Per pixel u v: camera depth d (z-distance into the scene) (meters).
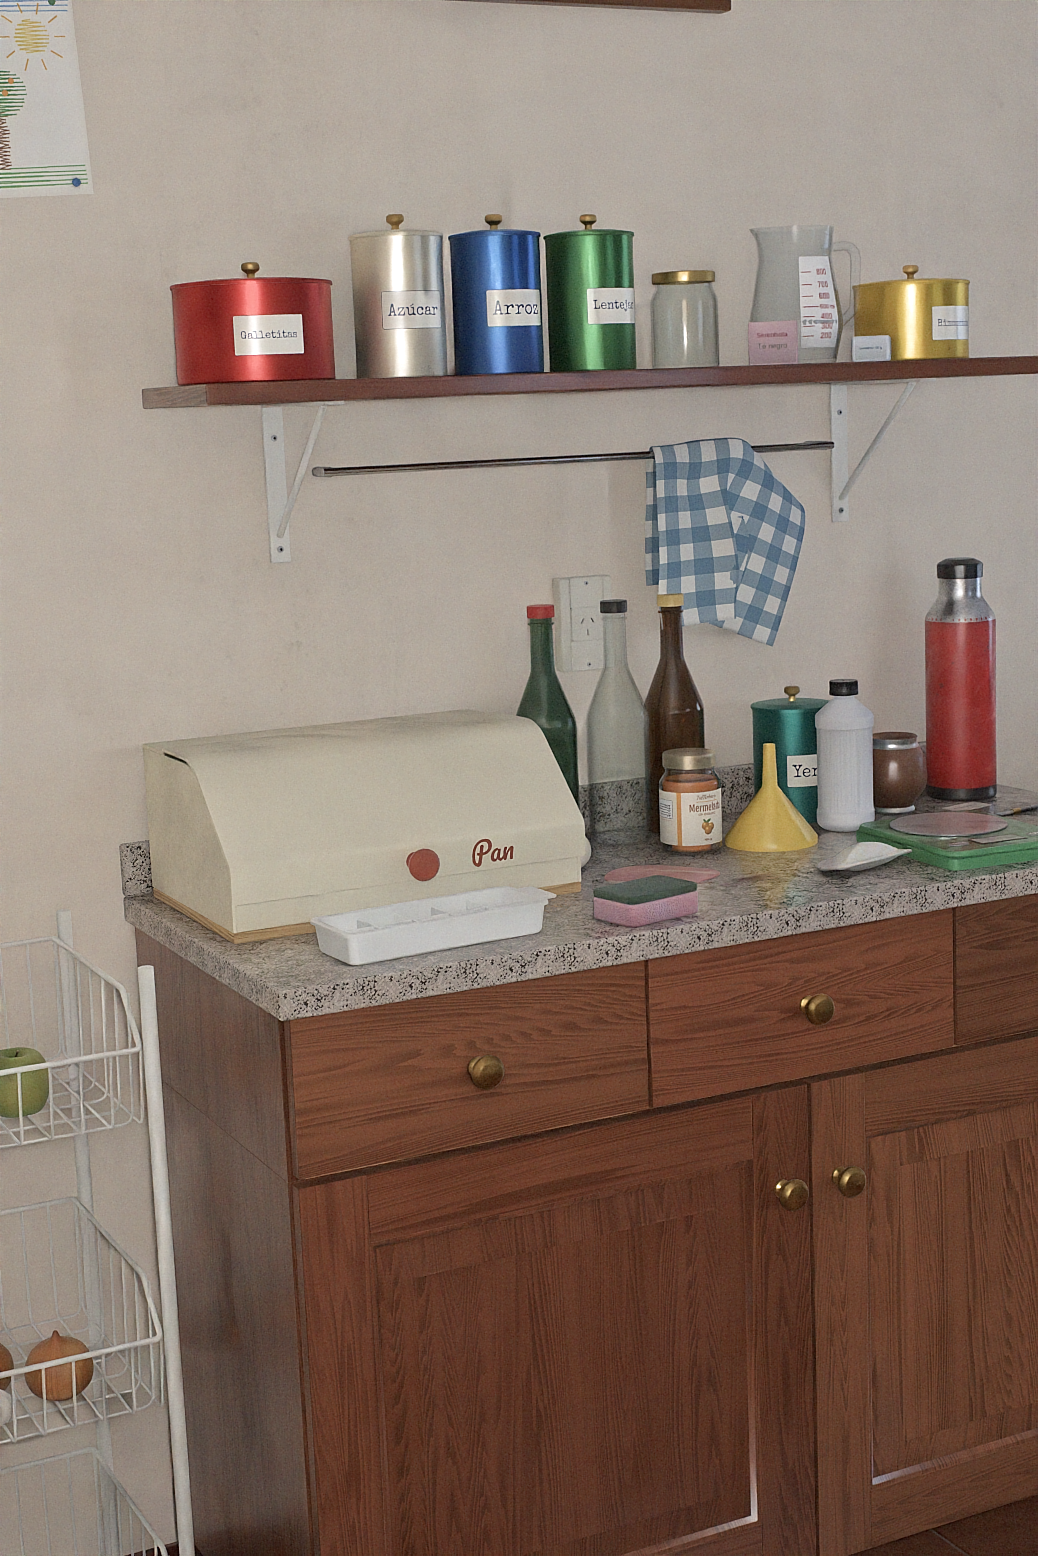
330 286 2.346
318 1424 2.145
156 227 2.405
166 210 2.408
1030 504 2.997
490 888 2.288
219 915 2.264
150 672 2.468
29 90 2.322
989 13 2.862
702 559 2.698
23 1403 2.257
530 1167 2.215
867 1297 2.434
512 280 2.429
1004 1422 2.555
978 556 2.969
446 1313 2.195
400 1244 2.169
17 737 2.410
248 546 2.501
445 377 2.343
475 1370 2.219
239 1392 2.335
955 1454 2.530
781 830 2.587
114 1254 2.540
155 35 2.377
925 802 2.846
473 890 2.348
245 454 2.485
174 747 2.372
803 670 2.865
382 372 2.392
